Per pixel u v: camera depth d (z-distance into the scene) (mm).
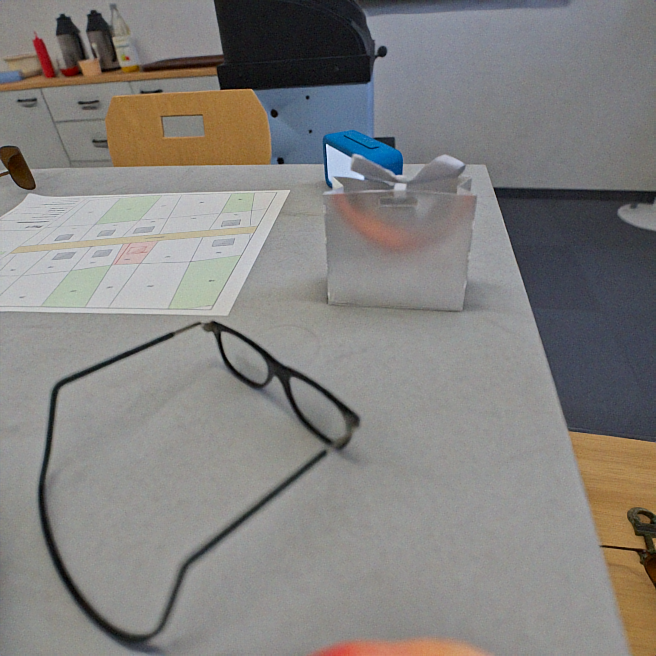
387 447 255
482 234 460
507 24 1875
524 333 328
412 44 1993
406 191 317
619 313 1499
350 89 1104
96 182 692
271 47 1075
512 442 251
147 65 1985
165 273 437
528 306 355
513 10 1839
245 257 452
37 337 364
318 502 230
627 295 1580
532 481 231
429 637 177
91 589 200
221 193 609
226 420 279
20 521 230
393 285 352
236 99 859
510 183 2307
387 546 209
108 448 266
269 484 240
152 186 655
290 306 376
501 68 1985
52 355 343
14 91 2032
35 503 238
